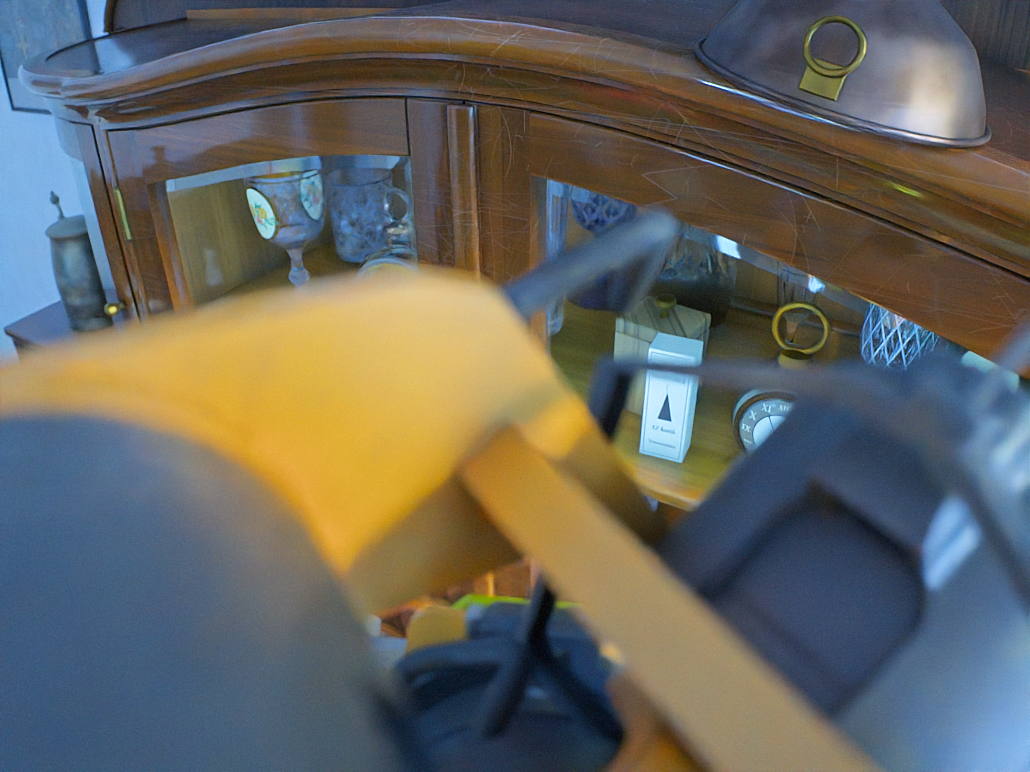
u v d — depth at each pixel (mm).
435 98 450
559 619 141
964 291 345
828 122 320
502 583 635
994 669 68
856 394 69
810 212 368
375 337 73
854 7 289
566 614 145
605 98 389
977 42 571
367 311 72
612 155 408
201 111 553
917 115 288
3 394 54
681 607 64
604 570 70
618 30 391
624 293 114
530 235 460
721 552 86
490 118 436
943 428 61
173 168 606
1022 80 519
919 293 358
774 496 87
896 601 75
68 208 1474
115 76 555
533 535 76
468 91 429
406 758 51
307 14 897
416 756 51
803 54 285
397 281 73
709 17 467
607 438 104
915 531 71
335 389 74
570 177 428
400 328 74
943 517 69
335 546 83
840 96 289
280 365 69
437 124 456
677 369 87
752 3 318
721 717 57
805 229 373
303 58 460
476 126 442
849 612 77
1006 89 466
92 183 705
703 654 61
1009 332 342
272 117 522
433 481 86
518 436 85
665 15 455
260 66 481
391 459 81
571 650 138
